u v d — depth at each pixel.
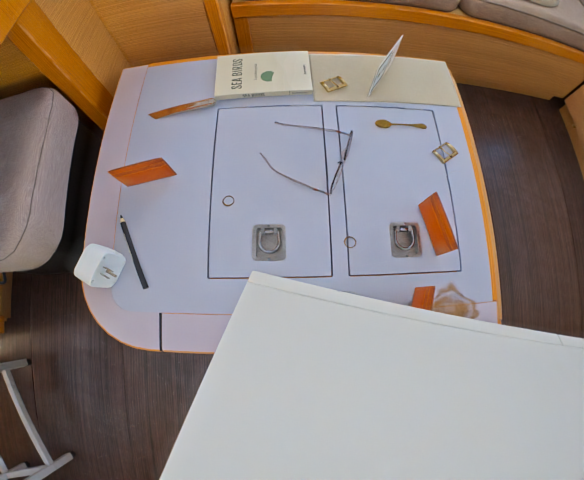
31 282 0.861
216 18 0.597
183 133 0.537
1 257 0.400
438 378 0.228
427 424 0.192
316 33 0.786
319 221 0.499
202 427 0.171
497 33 0.689
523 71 0.841
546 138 0.976
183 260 0.486
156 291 0.475
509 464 0.161
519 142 0.968
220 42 0.680
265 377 0.212
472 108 0.997
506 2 0.598
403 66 0.571
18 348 0.808
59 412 0.764
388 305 0.292
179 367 0.810
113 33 0.594
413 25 0.727
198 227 0.498
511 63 0.815
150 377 0.802
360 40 0.809
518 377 0.232
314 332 0.254
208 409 0.183
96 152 0.683
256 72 0.550
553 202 0.916
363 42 0.817
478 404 0.208
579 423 0.185
